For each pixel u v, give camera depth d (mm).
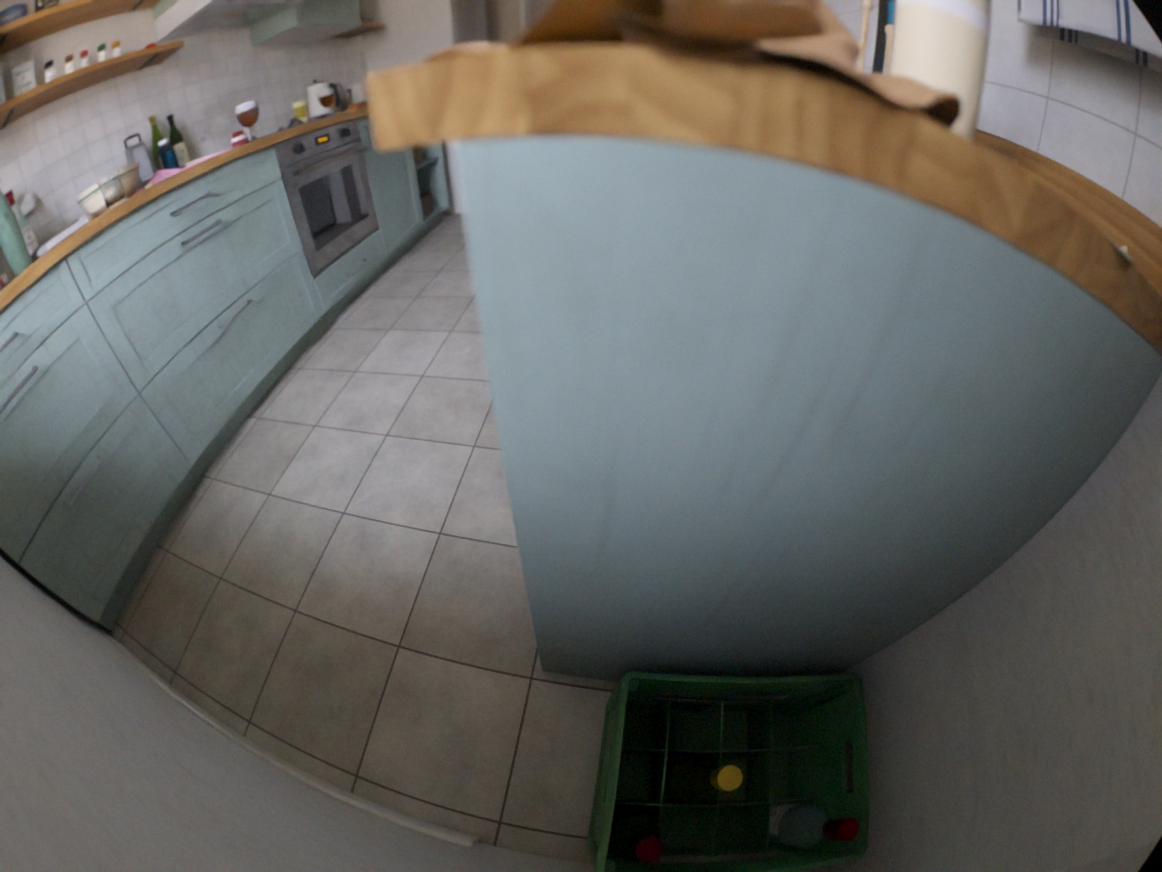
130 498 818
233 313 1153
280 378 1520
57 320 526
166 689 614
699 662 593
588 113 138
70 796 84
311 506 1079
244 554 963
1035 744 151
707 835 475
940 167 107
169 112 946
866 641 470
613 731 572
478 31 2406
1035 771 132
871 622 420
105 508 729
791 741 615
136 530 834
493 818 577
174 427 973
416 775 630
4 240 373
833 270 160
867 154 118
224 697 688
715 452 260
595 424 263
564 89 132
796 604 401
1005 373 160
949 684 325
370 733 682
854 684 486
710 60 112
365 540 1006
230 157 930
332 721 691
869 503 266
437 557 974
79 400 632
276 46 1319
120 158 820
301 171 1237
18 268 451
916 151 108
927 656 387
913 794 297
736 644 513
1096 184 108
